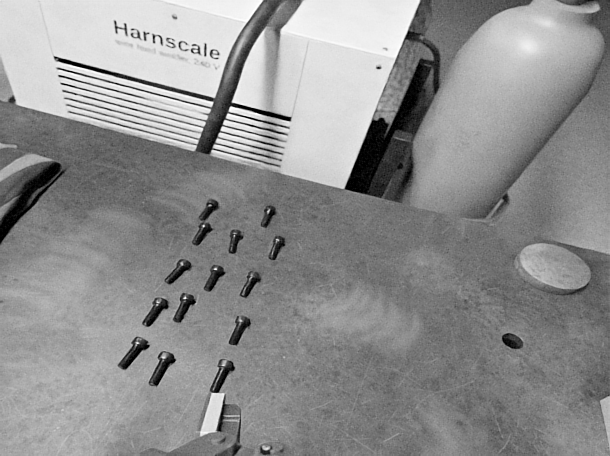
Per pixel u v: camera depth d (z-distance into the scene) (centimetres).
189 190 50.6
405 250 48.8
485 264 48.9
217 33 64.9
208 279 42.6
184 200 49.5
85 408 34.6
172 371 37.1
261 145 77.6
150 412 34.9
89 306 40.0
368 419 36.6
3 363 36.0
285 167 79.9
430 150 81.0
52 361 36.5
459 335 42.7
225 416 20.3
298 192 52.6
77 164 51.0
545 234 178.1
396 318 43.0
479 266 48.6
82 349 37.4
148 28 66.8
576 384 41.0
